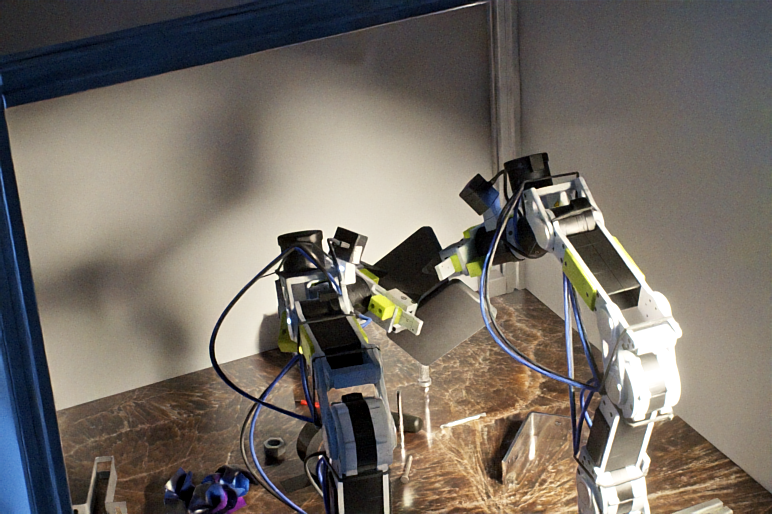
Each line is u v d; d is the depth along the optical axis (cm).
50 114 285.5
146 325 308.5
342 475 221.2
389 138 314.5
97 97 287.8
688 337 285.4
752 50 249.6
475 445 290.8
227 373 315.2
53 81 175.2
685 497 274.9
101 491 285.6
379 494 224.5
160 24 180.3
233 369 316.3
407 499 278.8
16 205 178.0
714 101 261.5
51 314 299.8
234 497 278.2
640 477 241.4
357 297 249.2
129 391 311.9
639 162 285.7
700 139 267.6
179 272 307.1
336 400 305.3
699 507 265.6
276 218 311.1
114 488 285.3
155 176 297.9
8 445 194.9
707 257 274.1
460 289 256.6
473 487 280.5
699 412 288.2
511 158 323.6
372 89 309.0
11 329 183.2
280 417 301.6
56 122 286.5
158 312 308.5
